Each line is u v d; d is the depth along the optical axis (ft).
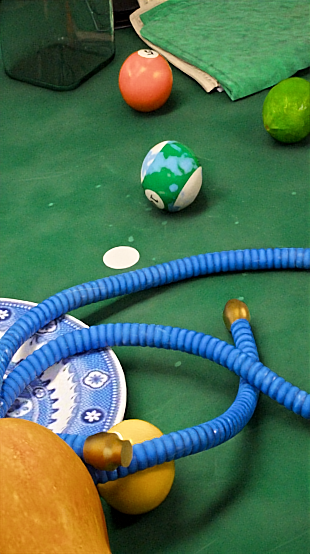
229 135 4.287
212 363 3.349
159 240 3.822
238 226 3.850
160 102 4.381
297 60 4.558
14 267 3.767
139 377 3.327
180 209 3.896
